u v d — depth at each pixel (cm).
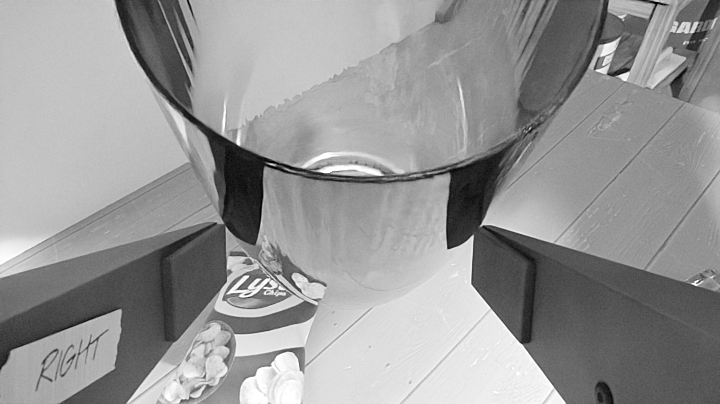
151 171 53.5
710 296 5.2
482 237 10.0
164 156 53.7
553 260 7.0
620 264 6.8
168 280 7.5
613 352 5.4
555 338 6.9
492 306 9.3
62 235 49.3
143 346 6.9
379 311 40.2
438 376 35.9
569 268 6.5
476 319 39.0
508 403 34.1
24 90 40.7
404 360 37.0
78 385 5.2
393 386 35.6
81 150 46.8
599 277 6.0
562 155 52.5
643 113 56.7
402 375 36.1
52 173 46.0
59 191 47.3
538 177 50.3
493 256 9.2
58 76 42.0
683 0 110.3
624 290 5.4
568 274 6.5
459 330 38.4
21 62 39.6
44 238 48.7
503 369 35.9
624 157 51.5
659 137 53.4
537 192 48.8
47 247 48.2
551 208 47.1
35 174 44.9
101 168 49.2
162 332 7.6
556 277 6.9
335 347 38.2
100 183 50.0
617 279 5.9
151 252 7.1
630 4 116.8
